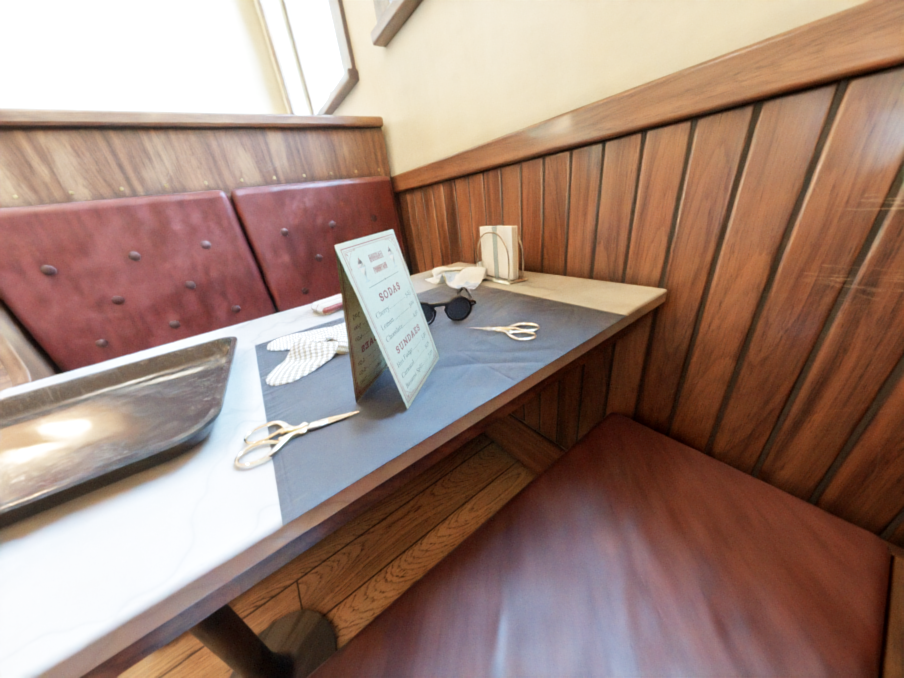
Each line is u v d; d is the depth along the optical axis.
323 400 0.327
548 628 0.330
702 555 0.372
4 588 0.185
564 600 0.350
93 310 0.740
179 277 0.815
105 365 0.528
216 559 0.184
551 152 0.583
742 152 0.385
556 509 0.450
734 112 0.378
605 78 0.481
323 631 0.706
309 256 0.989
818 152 0.338
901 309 0.328
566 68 0.522
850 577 0.334
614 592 0.350
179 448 0.265
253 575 0.243
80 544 0.206
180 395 0.380
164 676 0.684
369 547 0.885
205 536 0.198
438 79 0.782
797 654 0.288
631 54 0.444
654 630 0.317
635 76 0.449
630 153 0.485
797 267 0.380
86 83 1.550
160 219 0.761
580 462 0.519
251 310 0.938
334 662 0.329
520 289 0.600
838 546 0.361
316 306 0.629
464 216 0.883
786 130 0.350
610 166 0.516
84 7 1.481
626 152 0.489
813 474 0.437
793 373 0.417
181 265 0.810
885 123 0.298
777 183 0.369
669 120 0.421
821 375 0.395
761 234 0.396
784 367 0.422
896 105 0.290
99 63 1.555
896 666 0.294
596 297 0.501
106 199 0.713
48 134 0.662
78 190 0.708
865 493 0.400
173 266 0.802
